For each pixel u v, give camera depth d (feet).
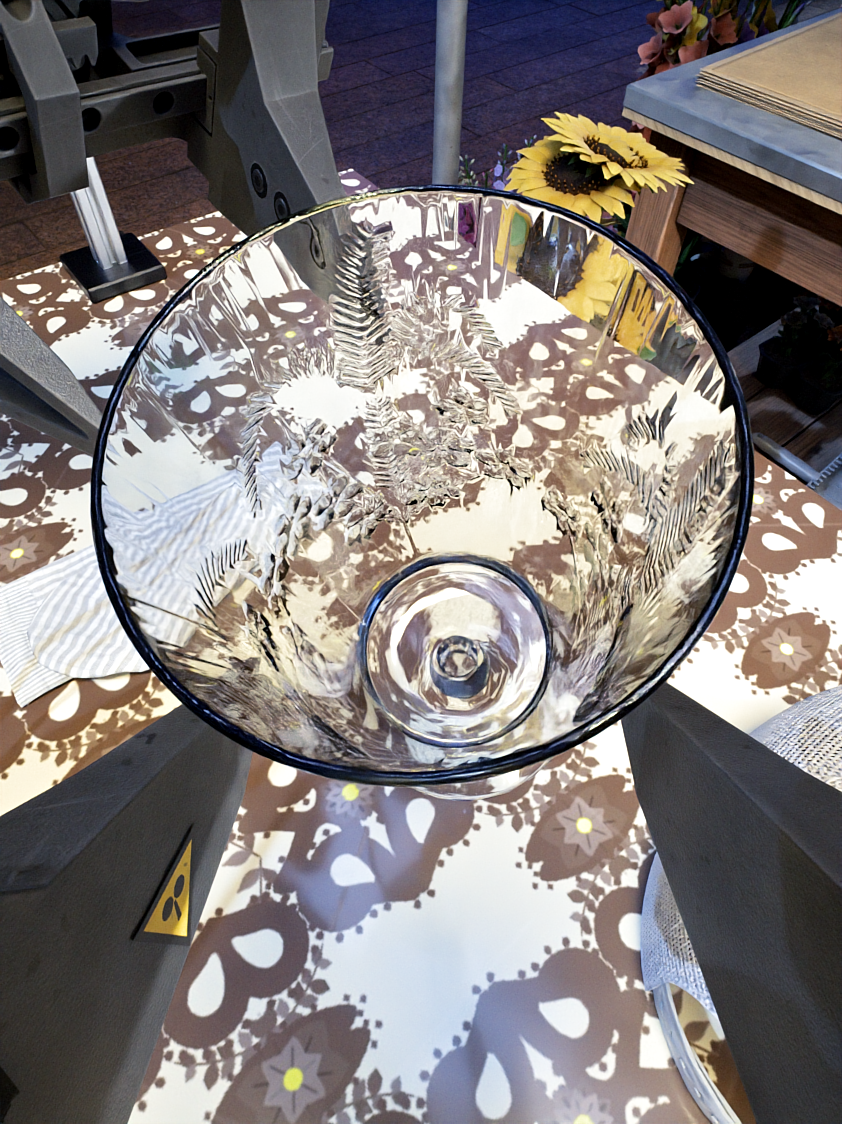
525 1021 0.891
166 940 0.303
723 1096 0.850
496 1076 0.857
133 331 1.716
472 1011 0.896
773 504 1.424
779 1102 0.263
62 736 1.101
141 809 0.279
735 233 2.990
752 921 0.273
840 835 0.247
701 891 0.312
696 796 0.311
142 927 0.283
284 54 0.565
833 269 2.758
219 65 0.589
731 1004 0.293
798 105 2.634
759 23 3.827
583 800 1.059
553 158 2.417
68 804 0.269
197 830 0.328
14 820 0.259
